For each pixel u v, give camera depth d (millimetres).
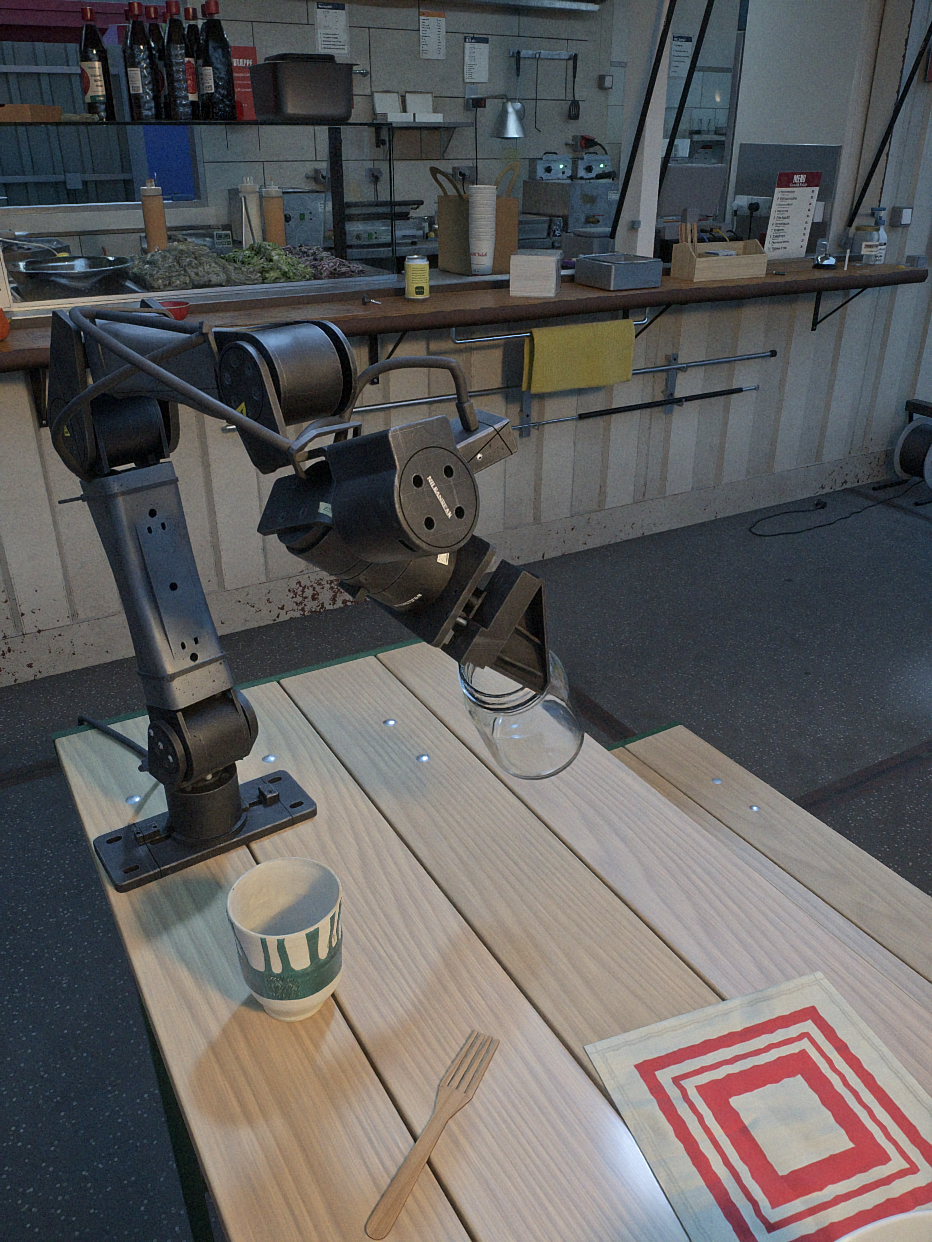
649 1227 562
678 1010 704
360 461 512
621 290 2836
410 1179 587
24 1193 1353
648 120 2912
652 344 3289
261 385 532
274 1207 572
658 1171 592
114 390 669
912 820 2111
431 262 4982
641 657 2765
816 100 3564
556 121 5420
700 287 2908
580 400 3229
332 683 1121
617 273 2791
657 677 2664
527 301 2639
